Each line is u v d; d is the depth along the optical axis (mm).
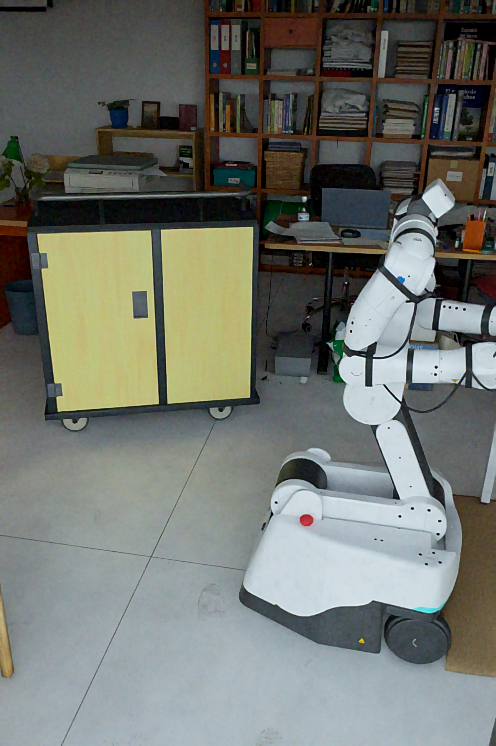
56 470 2901
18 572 2336
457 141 4865
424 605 1869
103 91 5513
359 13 4646
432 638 1943
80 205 3050
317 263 4231
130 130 5305
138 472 2897
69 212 2918
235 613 2181
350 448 3097
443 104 4795
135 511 2653
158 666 1990
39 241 2708
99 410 3056
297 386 3661
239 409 3417
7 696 1890
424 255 1505
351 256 4086
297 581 2000
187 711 1856
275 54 5161
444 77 4725
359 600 1928
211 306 2963
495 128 4804
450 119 4826
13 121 5755
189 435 3180
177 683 1937
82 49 5408
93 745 1762
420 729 1817
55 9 5321
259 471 2917
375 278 1536
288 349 3823
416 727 1822
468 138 4954
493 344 1557
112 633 2099
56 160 4349
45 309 2832
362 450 3084
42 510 2650
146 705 1871
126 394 3064
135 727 1810
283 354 3759
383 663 2012
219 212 2962
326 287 3824
